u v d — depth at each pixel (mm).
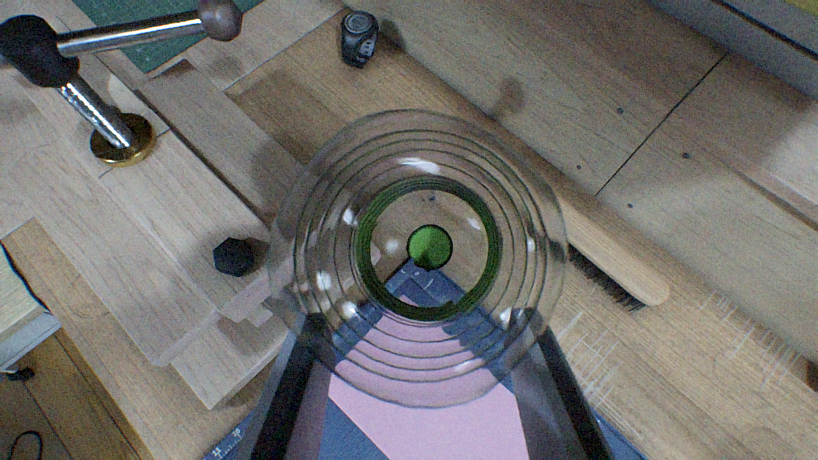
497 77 586
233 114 500
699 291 552
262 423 91
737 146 409
